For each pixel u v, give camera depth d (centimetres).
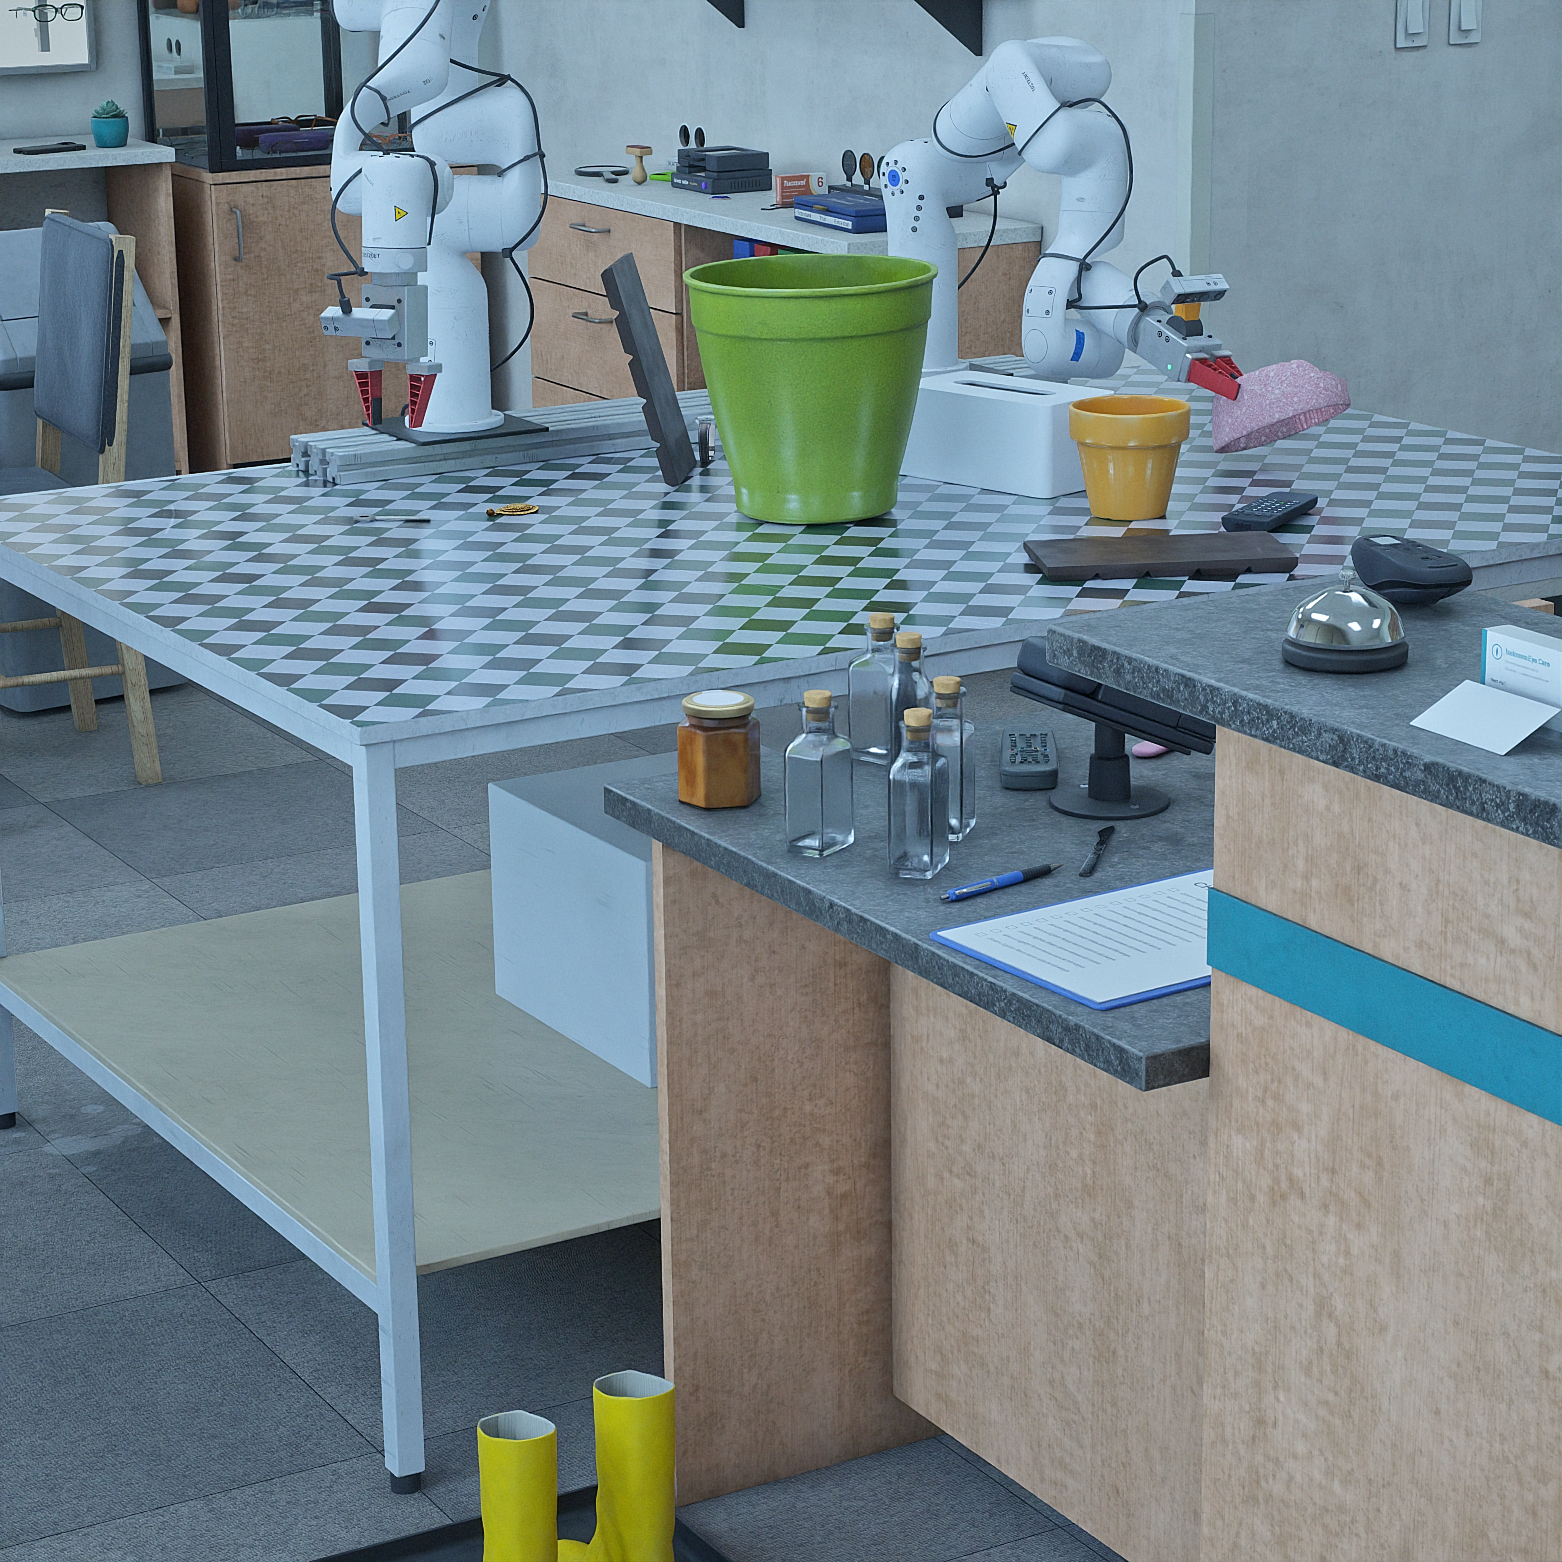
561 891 420.8
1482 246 664.7
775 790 338.8
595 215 733.8
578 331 748.1
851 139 724.3
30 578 418.0
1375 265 653.3
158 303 835.4
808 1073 356.5
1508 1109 243.1
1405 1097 252.6
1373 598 245.6
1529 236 669.7
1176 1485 327.5
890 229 495.2
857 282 438.9
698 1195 353.3
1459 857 243.6
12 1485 367.6
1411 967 249.8
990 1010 287.2
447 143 454.7
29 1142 458.1
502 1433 324.3
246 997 440.9
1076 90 468.7
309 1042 425.2
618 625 378.8
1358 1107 257.4
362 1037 426.6
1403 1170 254.0
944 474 449.5
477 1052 421.2
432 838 583.6
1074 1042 277.2
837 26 722.6
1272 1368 271.4
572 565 406.9
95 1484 367.5
